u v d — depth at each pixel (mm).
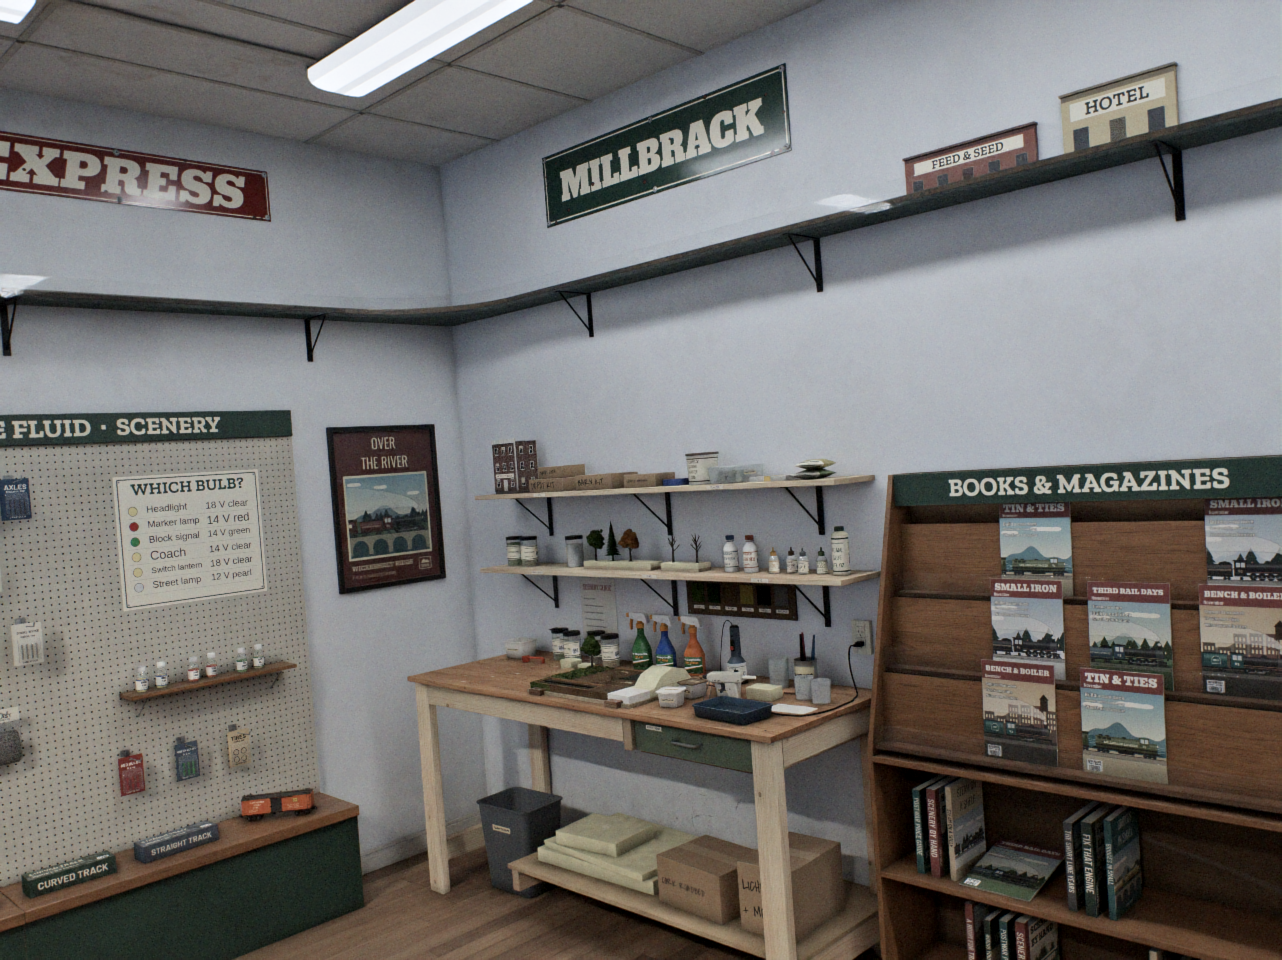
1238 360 2700
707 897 3408
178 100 3956
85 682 3812
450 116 4348
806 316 3621
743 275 3800
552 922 3980
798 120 3590
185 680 4062
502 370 4807
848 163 3465
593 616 4481
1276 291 2630
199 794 4089
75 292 3741
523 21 3478
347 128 4404
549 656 4574
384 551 4739
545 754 4730
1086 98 2898
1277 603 2533
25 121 3765
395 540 4782
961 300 3219
